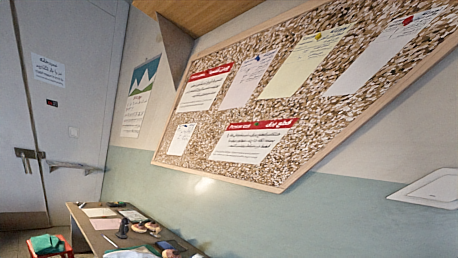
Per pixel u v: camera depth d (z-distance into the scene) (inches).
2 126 40.53
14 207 59.35
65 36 34.46
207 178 26.34
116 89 44.80
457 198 10.65
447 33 10.09
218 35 21.25
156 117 33.79
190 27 21.85
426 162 11.52
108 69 41.01
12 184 52.60
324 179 15.72
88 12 33.15
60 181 60.19
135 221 36.78
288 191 18.13
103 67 40.38
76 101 43.64
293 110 16.38
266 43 17.19
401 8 11.11
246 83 19.27
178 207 33.07
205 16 19.85
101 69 40.53
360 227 14.43
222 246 26.26
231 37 19.58
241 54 19.20
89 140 52.66
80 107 44.99
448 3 9.93
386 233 13.38
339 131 14.22
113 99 46.35
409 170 12.09
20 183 53.30
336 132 14.37
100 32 35.80
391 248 13.31
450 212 11.14
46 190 60.96
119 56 39.89
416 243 12.37
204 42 22.91
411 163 11.98
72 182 62.37
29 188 55.78
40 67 36.55
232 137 21.64
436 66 10.69
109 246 26.44
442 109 10.77
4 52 31.99
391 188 12.83
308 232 17.35
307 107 15.55
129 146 44.82
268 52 17.16
